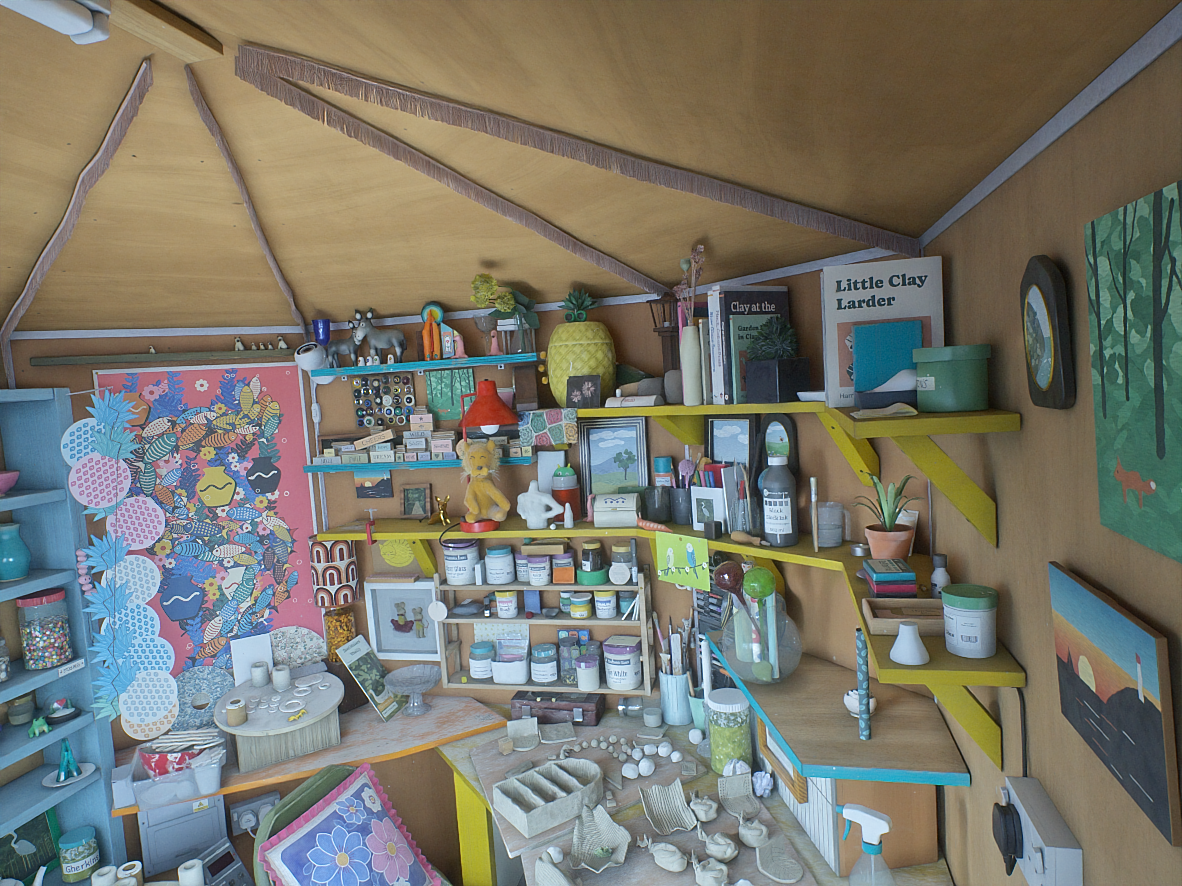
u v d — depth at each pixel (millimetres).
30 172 1426
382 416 2443
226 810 2419
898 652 1024
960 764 1329
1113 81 645
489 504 2129
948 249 1289
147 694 2126
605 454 2269
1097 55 638
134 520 2135
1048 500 862
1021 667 991
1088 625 721
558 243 1818
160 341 2278
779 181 1320
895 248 1496
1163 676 587
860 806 1319
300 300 2277
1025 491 942
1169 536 584
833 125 965
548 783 1821
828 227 1457
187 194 1635
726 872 1492
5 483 1910
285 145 1500
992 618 1016
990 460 1092
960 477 1070
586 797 1783
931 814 1532
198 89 1322
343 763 2086
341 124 1386
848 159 1096
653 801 1779
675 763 1978
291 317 2398
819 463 1796
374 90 1294
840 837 1509
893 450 1616
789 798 1755
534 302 2152
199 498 2343
